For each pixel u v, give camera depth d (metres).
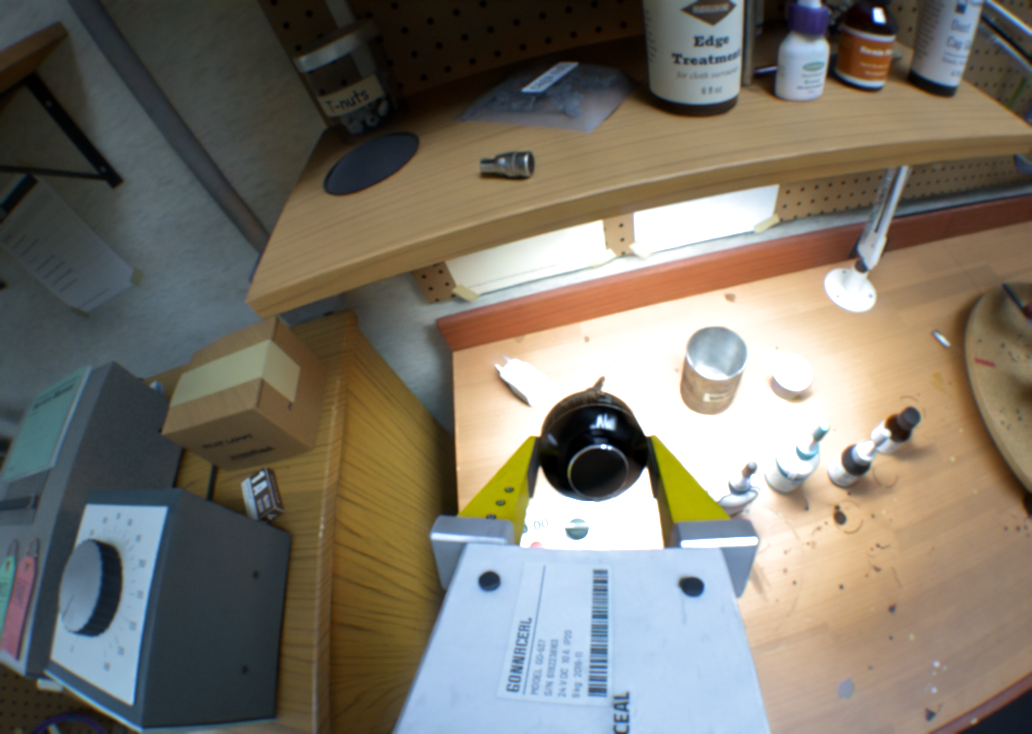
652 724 0.064
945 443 0.390
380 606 0.474
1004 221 0.495
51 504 0.311
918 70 0.188
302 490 0.430
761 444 0.480
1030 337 0.362
